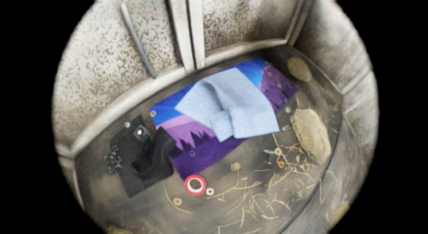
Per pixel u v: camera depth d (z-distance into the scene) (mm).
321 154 233
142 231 141
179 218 191
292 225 156
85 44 97
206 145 299
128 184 217
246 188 242
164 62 357
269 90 404
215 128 314
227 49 477
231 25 376
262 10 355
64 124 128
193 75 436
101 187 185
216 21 327
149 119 335
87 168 202
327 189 194
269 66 487
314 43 510
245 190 239
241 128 314
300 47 654
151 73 342
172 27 263
